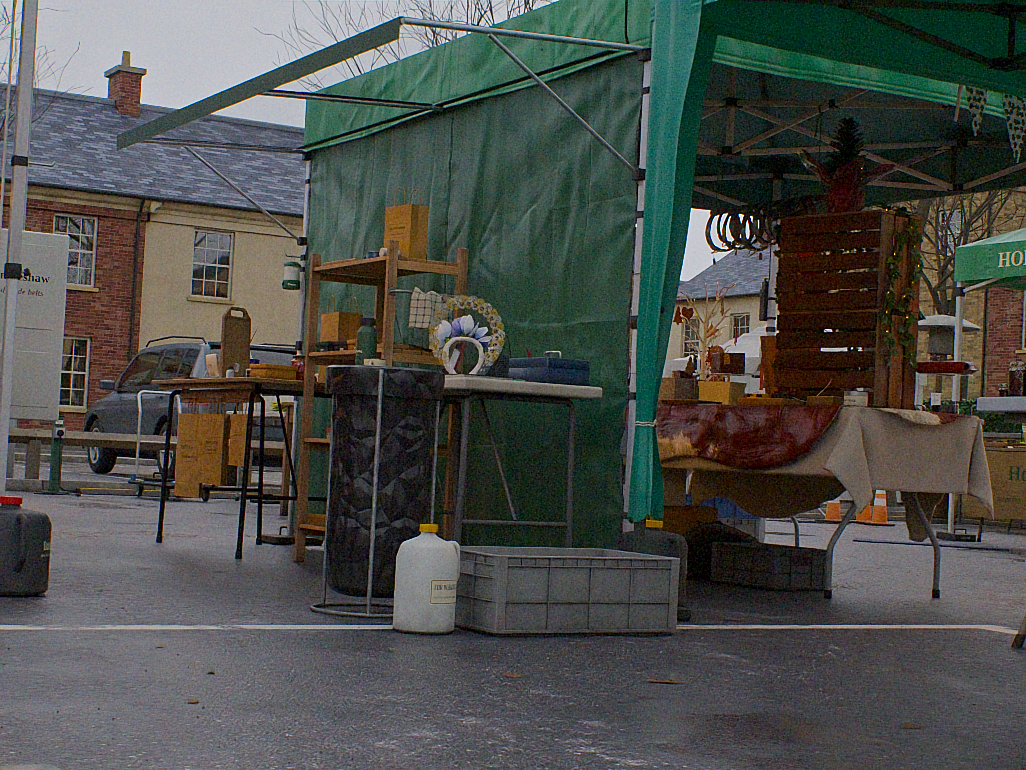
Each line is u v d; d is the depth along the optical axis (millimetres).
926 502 7304
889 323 7012
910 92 6781
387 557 5117
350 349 7080
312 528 7240
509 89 7019
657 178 5521
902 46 6194
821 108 7647
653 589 4983
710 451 7285
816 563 7164
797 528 9368
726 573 7288
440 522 7298
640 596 4961
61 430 14166
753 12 5840
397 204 7828
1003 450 13477
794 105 7835
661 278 5482
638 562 4959
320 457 8384
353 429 5141
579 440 6402
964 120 8778
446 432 7292
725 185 10105
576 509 6399
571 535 6055
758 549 7129
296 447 8640
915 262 7147
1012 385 5258
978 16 6380
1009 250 13413
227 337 7780
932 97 6835
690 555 7474
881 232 6997
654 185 5548
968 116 8715
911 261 7136
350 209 8278
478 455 7063
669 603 5007
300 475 7366
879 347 6992
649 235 5560
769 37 5872
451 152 7429
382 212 7970
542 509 6600
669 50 5521
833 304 7124
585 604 4868
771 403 7091
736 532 7539
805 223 7257
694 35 5425
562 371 5995
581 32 6549
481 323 7075
